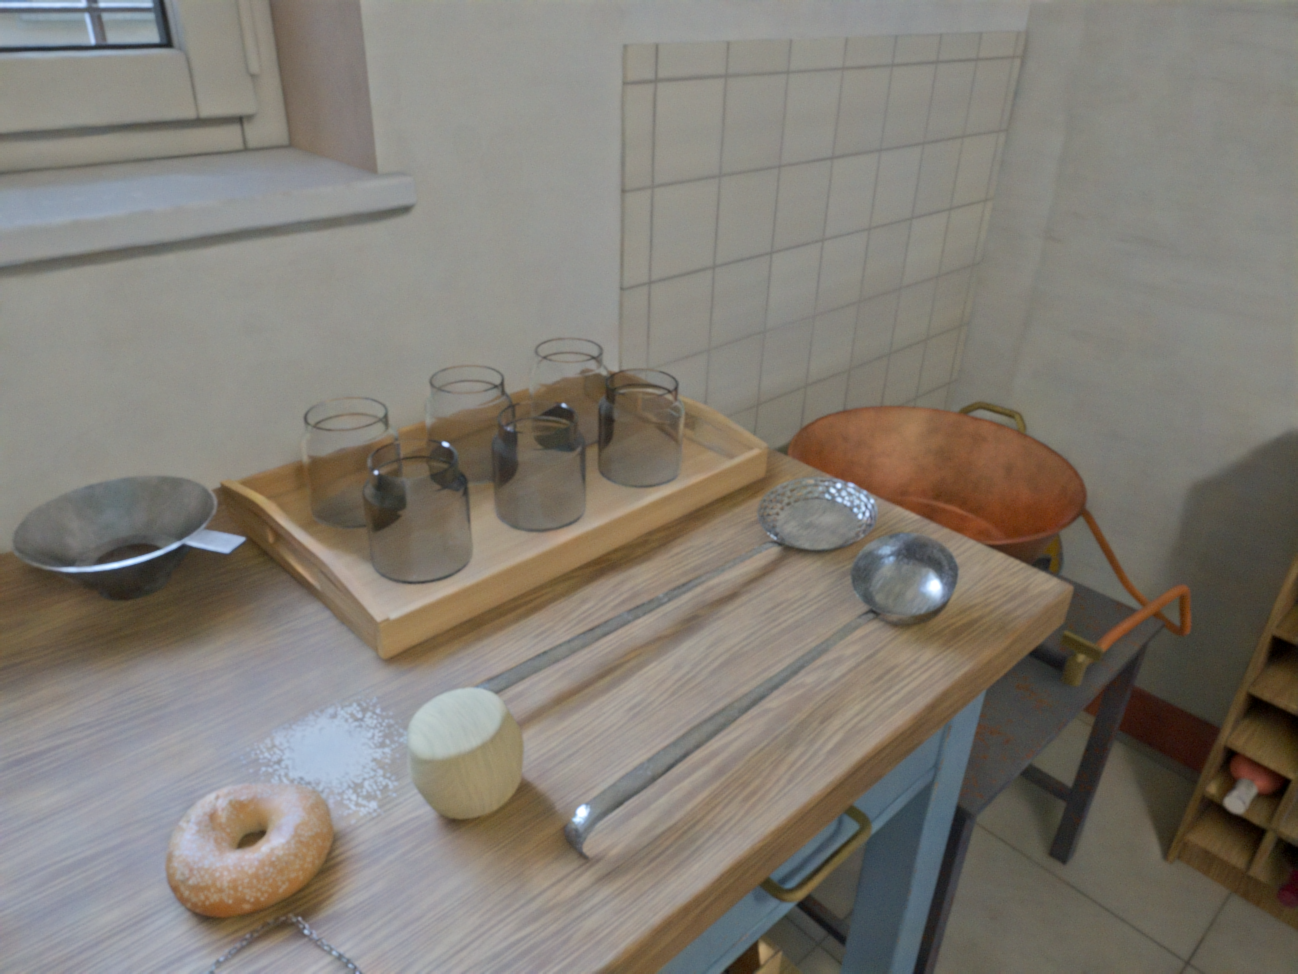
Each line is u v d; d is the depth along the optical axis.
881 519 0.903
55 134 0.882
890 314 1.647
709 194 1.230
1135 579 1.782
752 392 1.455
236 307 0.872
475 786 0.547
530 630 0.737
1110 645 1.261
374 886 0.530
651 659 0.710
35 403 0.787
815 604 0.778
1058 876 1.582
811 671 0.704
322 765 0.606
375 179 0.898
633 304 1.209
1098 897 1.548
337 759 0.611
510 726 0.567
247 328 0.886
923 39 1.421
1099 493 1.781
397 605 0.747
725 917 0.677
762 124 1.249
